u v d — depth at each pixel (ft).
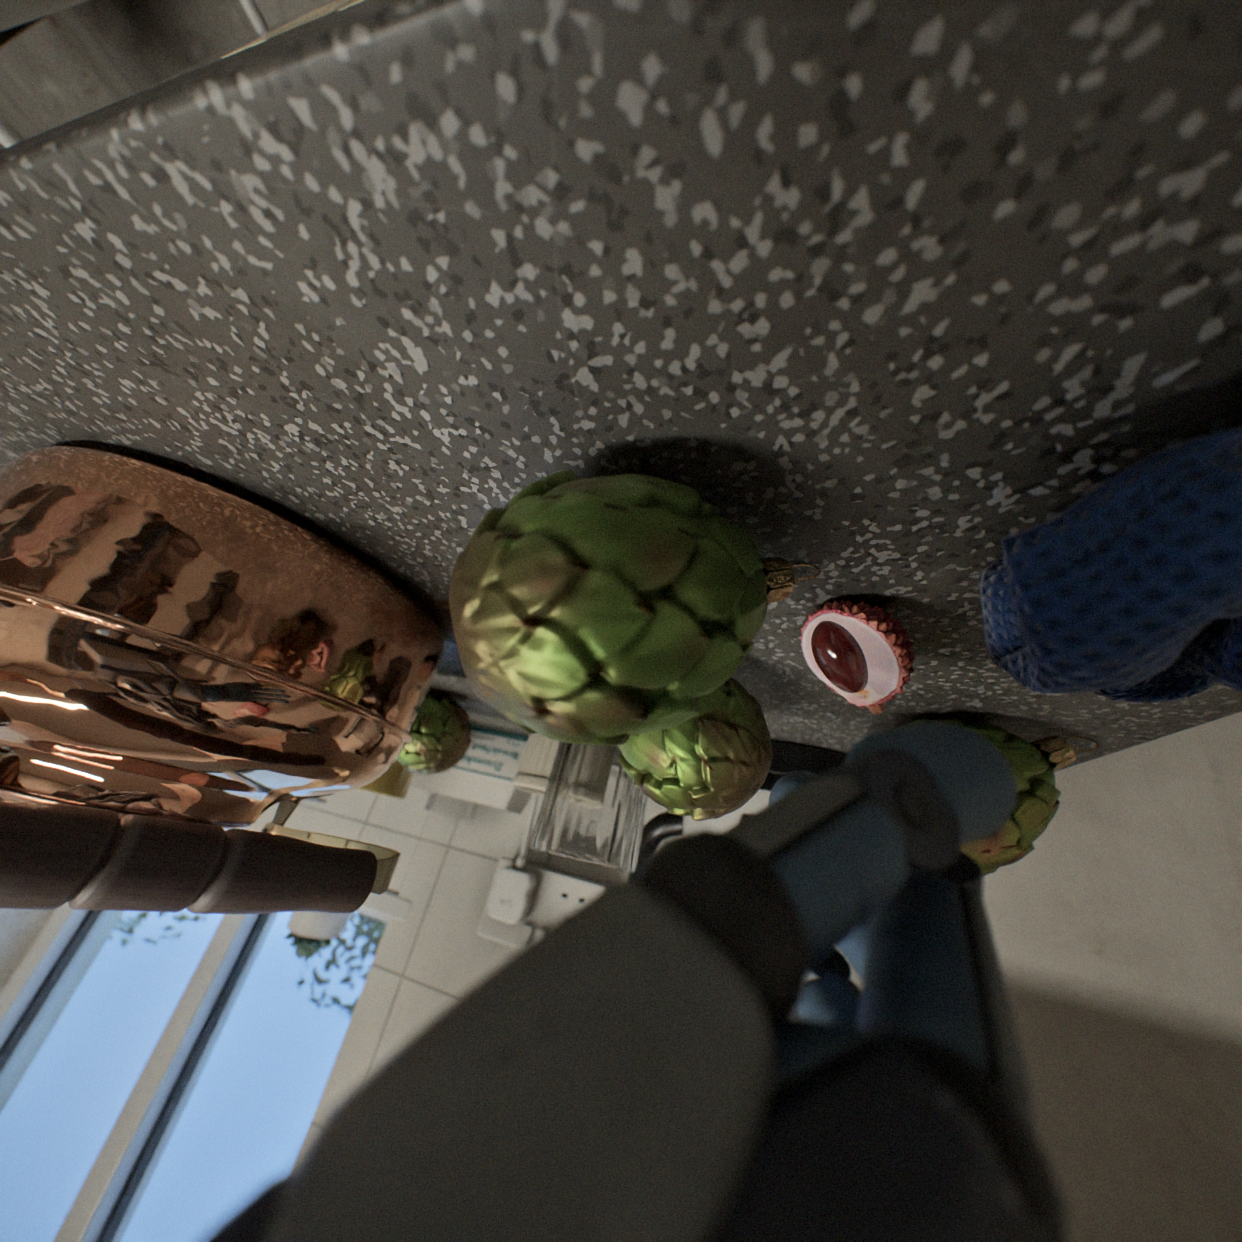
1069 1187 1.229
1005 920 1.518
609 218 0.236
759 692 0.776
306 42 0.206
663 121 0.201
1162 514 0.218
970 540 0.375
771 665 0.671
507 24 0.186
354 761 0.647
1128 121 0.173
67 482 0.493
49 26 2.424
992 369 0.259
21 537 0.459
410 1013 1.742
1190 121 0.170
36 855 0.375
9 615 0.430
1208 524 0.205
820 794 0.172
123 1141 2.254
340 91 0.216
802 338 0.267
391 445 0.428
